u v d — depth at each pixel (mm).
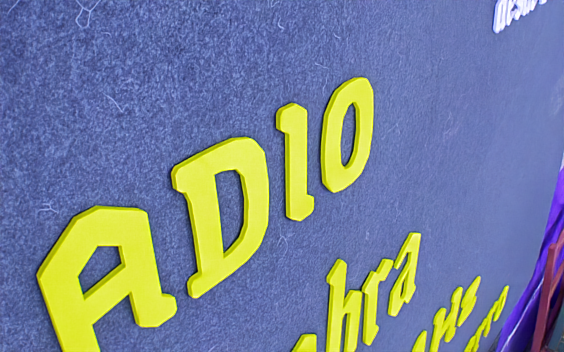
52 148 252
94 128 269
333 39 416
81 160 267
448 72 613
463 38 625
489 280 1094
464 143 720
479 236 919
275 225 418
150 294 321
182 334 362
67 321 274
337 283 516
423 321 797
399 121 543
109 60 266
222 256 367
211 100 331
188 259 349
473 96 702
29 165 244
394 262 632
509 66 802
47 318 270
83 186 271
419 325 786
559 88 1164
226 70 334
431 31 550
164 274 335
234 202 372
